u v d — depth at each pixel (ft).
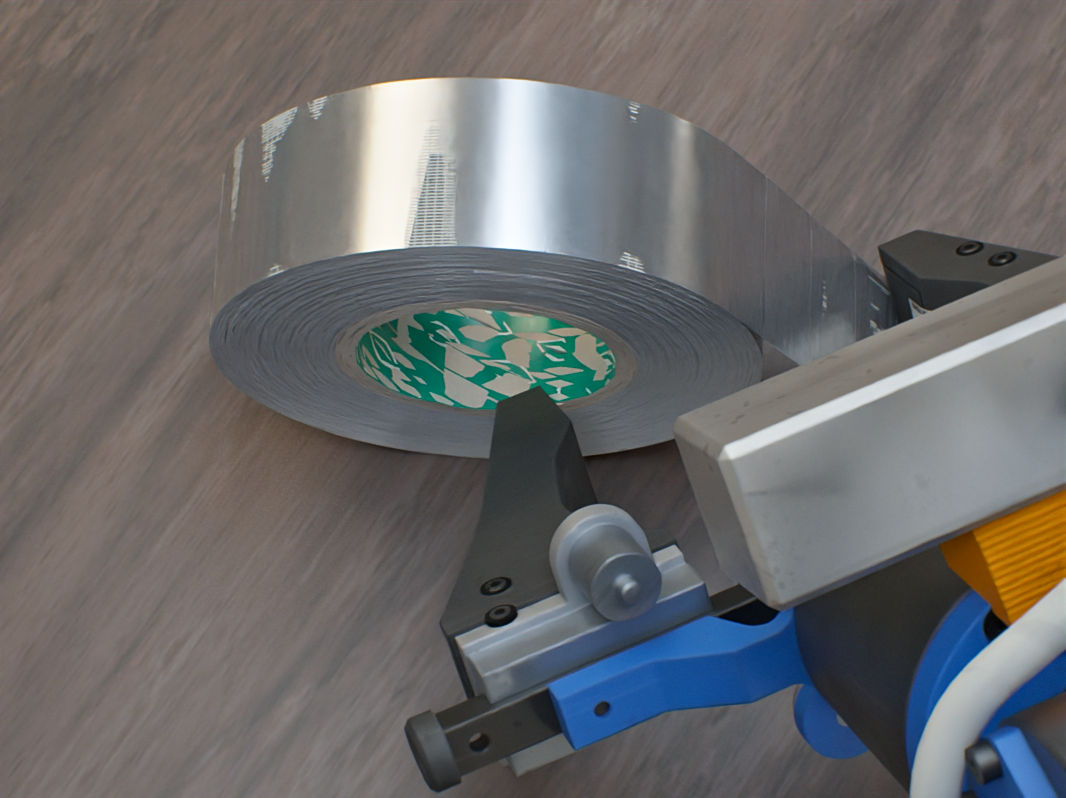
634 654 1.670
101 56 2.145
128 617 1.996
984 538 1.432
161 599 2.000
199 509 2.023
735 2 2.162
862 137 2.123
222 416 2.047
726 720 1.971
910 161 2.117
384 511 2.023
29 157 2.117
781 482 1.391
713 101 2.133
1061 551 1.450
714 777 1.958
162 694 1.977
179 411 2.048
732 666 1.648
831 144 2.121
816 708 1.687
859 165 2.116
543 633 1.684
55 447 2.039
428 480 2.031
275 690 1.978
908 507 1.408
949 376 1.401
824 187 2.109
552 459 1.847
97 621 1.995
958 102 2.133
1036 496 1.423
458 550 2.013
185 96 2.134
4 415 2.047
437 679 1.981
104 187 2.108
